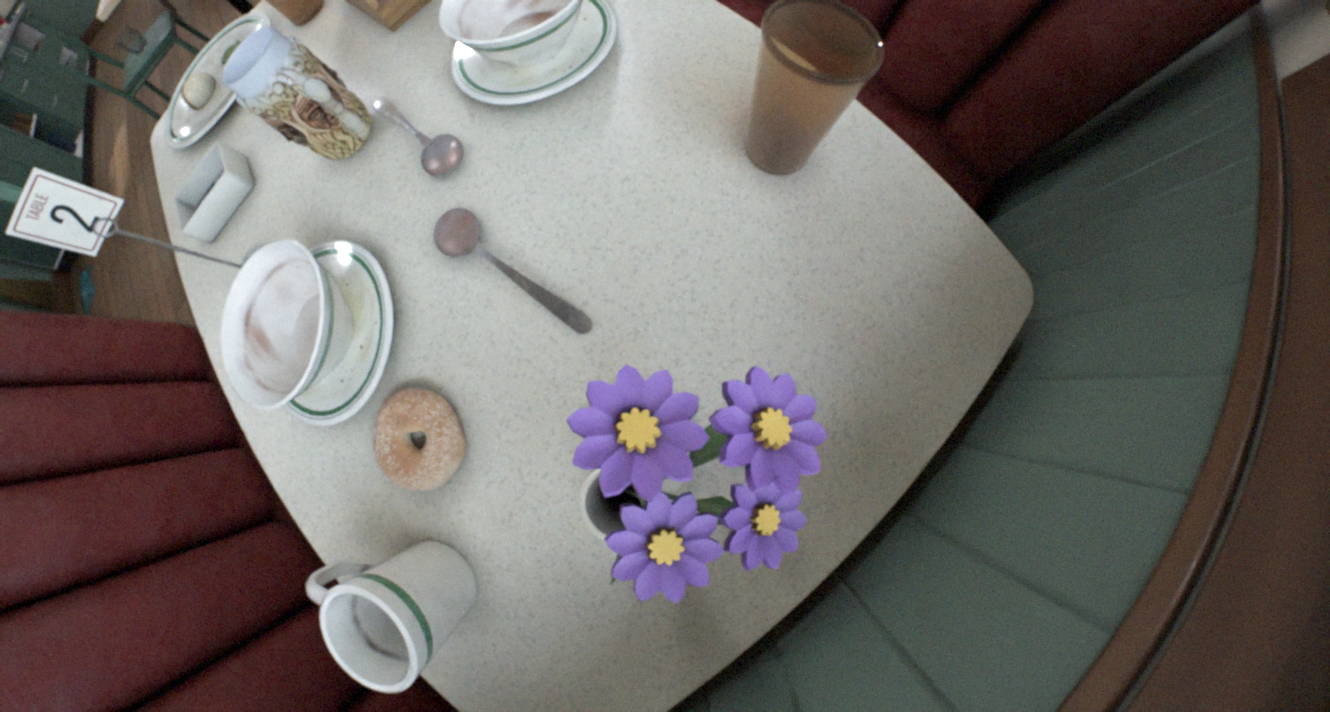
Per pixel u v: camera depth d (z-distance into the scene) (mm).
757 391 74
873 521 274
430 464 253
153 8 1396
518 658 260
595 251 299
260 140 320
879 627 230
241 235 305
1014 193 627
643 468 65
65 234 114
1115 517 142
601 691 257
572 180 306
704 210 303
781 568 270
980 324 292
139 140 1194
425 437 282
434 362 289
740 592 268
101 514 244
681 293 295
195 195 290
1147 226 244
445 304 294
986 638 158
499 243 300
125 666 170
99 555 219
